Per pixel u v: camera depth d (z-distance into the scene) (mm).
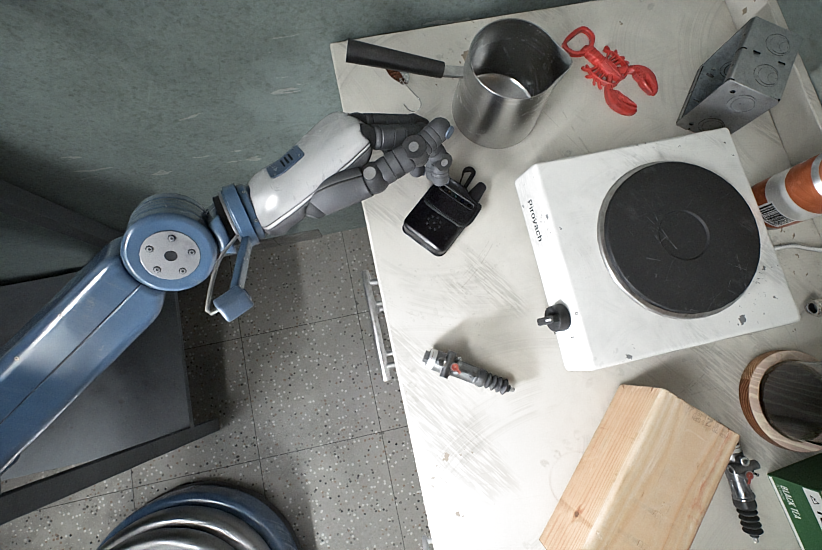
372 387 1352
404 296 504
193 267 381
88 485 750
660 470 391
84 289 356
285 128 775
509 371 491
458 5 576
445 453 472
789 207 475
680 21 592
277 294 1398
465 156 541
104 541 1125
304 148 403
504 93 557
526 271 515
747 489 452
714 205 465
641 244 453
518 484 468
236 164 862
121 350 393
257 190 396
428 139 387
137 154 754
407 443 1323
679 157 488
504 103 450
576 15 588
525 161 543
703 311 441
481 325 501
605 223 460
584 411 486
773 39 480
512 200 532
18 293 1193
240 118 717
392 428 1330
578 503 425
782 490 464
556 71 474
